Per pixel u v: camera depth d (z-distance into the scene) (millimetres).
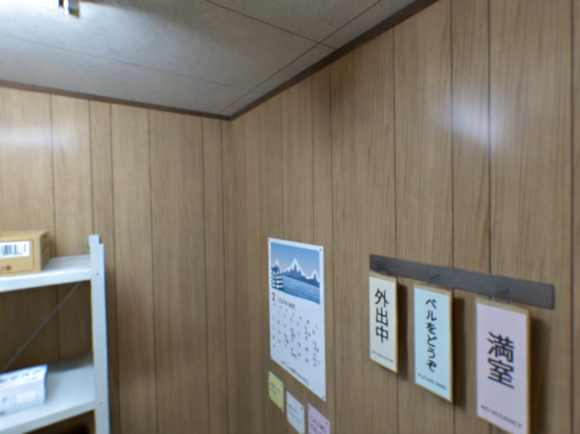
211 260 1601
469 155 641
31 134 1183
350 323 946
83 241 1281
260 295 1432
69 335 1255
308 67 1066
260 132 1390
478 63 622
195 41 886
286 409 1268
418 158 739
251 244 1496
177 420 1505
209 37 866
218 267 1623
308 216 1109
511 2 572
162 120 1458
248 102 1426
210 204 1596
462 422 668
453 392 684
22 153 1168
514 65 571
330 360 1029
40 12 742
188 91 1275
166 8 735
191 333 1543
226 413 1654
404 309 783
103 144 1320
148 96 1325
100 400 984
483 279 621
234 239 1666
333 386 1019
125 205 1369
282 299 1268
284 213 1242
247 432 1591
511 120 577
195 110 1532
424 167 727
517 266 575
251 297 1511
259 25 813
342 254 967
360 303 909
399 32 774
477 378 607
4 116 1139
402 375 793
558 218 524
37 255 930
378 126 837
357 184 906
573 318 511
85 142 1283
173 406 1494
